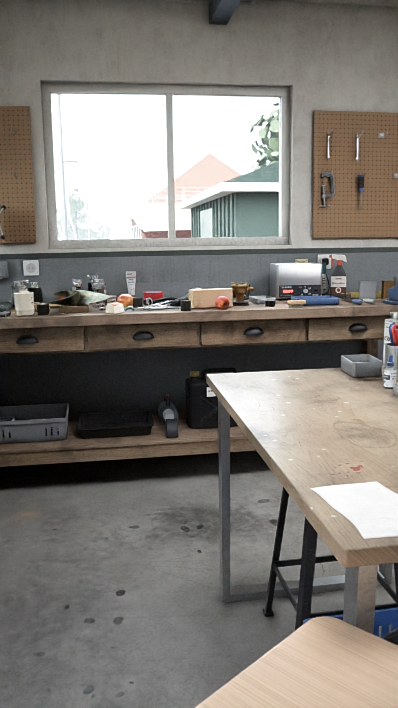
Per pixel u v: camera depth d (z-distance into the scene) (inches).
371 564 34.66
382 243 145.44
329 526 37.12
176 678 68.64
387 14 135.92
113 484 125.08
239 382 75.11
